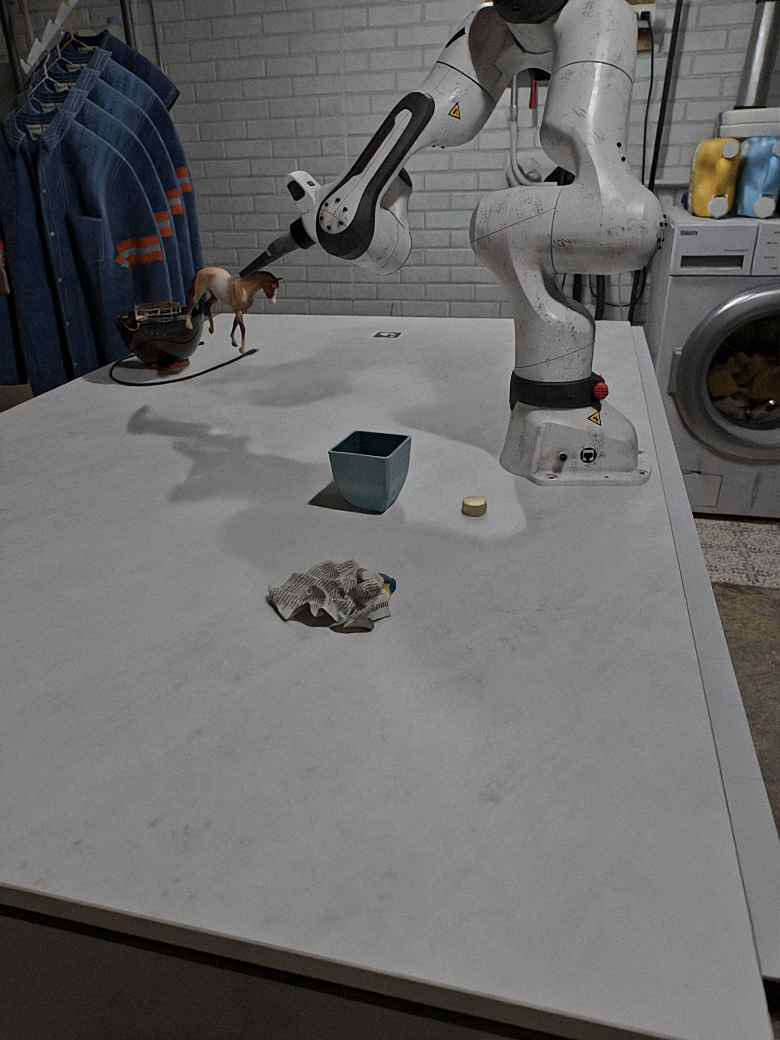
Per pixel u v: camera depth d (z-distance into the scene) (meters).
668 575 0.830
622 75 0.944
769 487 2.523
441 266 3.324
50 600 0.821
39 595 0.832
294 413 1.392
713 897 0.475
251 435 1.289
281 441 1.258
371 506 0.991
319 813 0.545
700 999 0.419
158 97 2.151
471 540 0.919
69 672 0.704
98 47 2.171
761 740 1.652
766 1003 0.417
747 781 0.564
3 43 3.366
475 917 0.467
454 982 0.431
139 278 2.148
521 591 0.810
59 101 2.041
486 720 0.628
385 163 1.076
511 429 1.104
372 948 0.451
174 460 1.193
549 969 0.436
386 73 3.039
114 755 0.604
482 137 3.053
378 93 3.081
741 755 0.588
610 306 3.218
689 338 2.350
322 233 1.111
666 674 0.676
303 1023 0.925
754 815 0.535
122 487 1.100
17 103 2.035
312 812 0.546
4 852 0.522
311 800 0.556
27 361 2.199
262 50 3.114
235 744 0.611
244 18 3.078
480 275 3.295
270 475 1.125
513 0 0.969
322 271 3.463
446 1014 0.458
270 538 0.939
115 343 2.165
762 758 1.604
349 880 0.494
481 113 1.108
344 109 3.137
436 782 0.568
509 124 3.009
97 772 0.588
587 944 0.449
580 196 0.932
